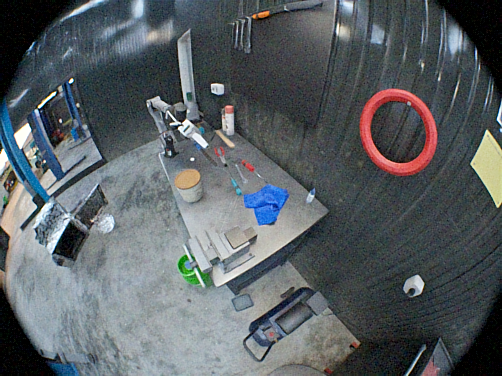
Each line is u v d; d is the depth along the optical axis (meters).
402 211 0.397
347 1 0.155
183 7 0.920
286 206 0.740
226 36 0.746
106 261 1.192
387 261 0.498
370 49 0.245
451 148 0.167
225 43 0.801
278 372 0.609
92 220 1.335
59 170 1.885
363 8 0.140
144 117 2.508
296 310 0.748
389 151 0.381
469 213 0.130
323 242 0.886
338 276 0.854
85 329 0.505
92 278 0.990
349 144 0.516
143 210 1.744
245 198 0.759
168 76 2.232
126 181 2.098
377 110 0.356
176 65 2.155
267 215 0.674
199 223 0.657
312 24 0.323
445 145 0.185
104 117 1.887
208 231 0.499
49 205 0.665
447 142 0.175
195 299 1.135
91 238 1.330
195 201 0.732
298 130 0.717
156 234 1.540
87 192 1.876
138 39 1.284
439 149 0.210
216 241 0.476
